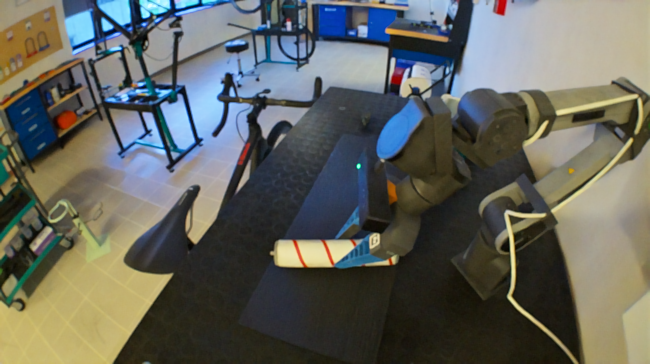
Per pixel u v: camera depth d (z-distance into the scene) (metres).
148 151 2.370
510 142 0.261
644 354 0.062
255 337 0.377
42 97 2.022
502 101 0.256
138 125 2.793
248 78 3.820
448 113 0.252
